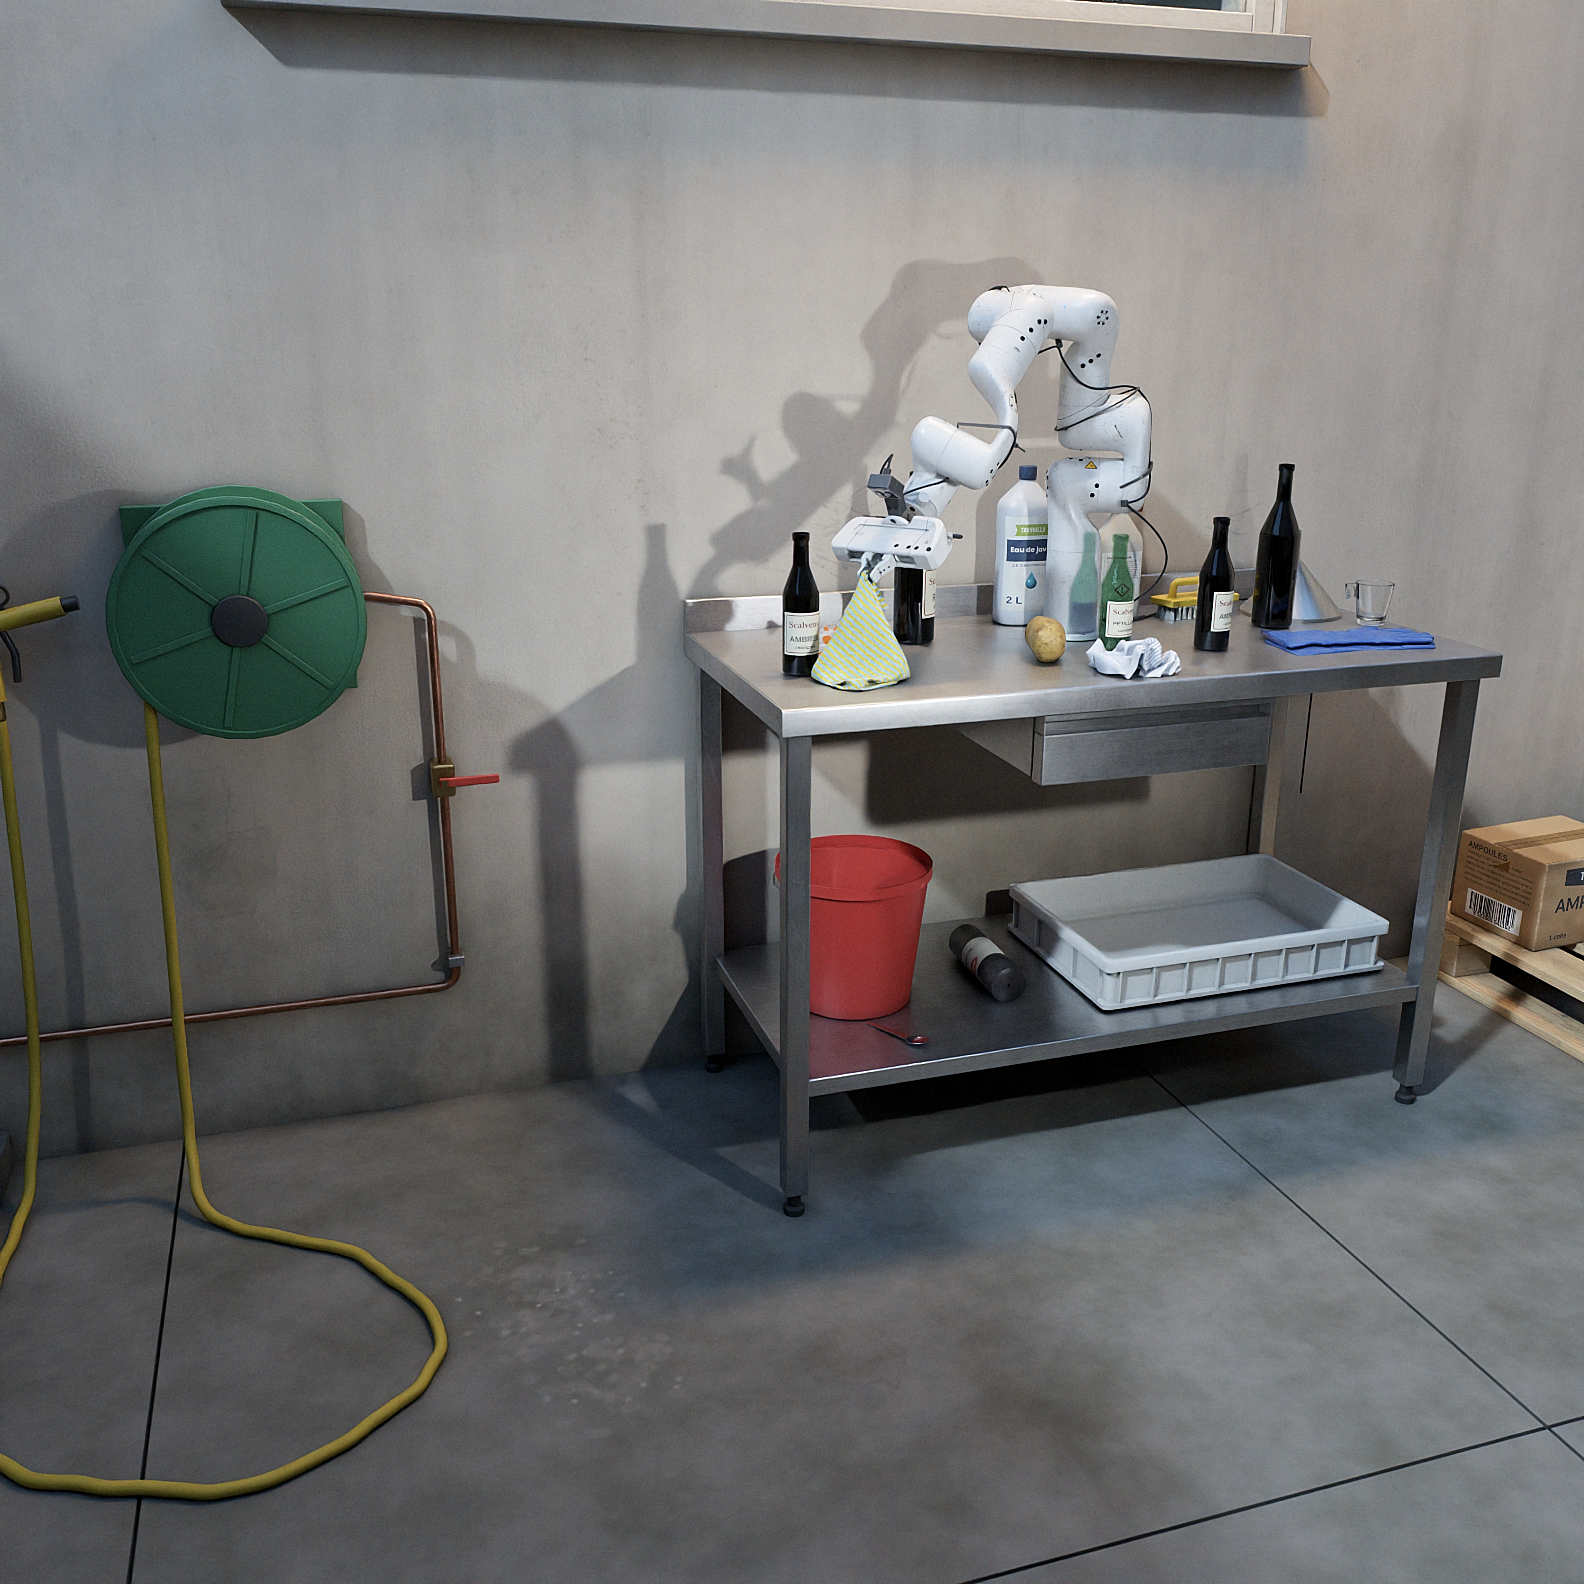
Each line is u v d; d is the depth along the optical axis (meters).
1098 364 2.501
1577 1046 3.018
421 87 2.337
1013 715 2.299
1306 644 2.579
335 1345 2.166
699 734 2.743
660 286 2.536
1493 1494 1.898
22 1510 1.866
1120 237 2.764
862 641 2.325
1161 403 2.888
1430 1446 1.978
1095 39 2.598
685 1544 1.817
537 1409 2.041
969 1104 2.833
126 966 2.589
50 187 2.224
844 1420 2.022
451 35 2.329
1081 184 2.712
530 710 2.679
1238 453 2.972
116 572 2.221
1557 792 3.492
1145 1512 1.868
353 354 2.418
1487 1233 2.438
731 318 2.588
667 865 2.849
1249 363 2.921
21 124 2.190
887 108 2.567
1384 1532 1.838
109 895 2.546
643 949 2.884
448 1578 1.767
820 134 2.545
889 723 2.237
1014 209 2.687
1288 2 2.733
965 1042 2.538
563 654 2.668
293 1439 1.985
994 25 2.537
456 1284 2.304
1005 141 2.646
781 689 2.302
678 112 2.465
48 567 2.371
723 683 2.486
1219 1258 2.372
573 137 2.426
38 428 2.310
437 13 2.276
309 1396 2.064
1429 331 3.026
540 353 2.507
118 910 2.558
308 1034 2.726
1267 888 3.132
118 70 2.208
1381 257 2.943
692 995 2.946
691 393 2.604
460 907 2.745
